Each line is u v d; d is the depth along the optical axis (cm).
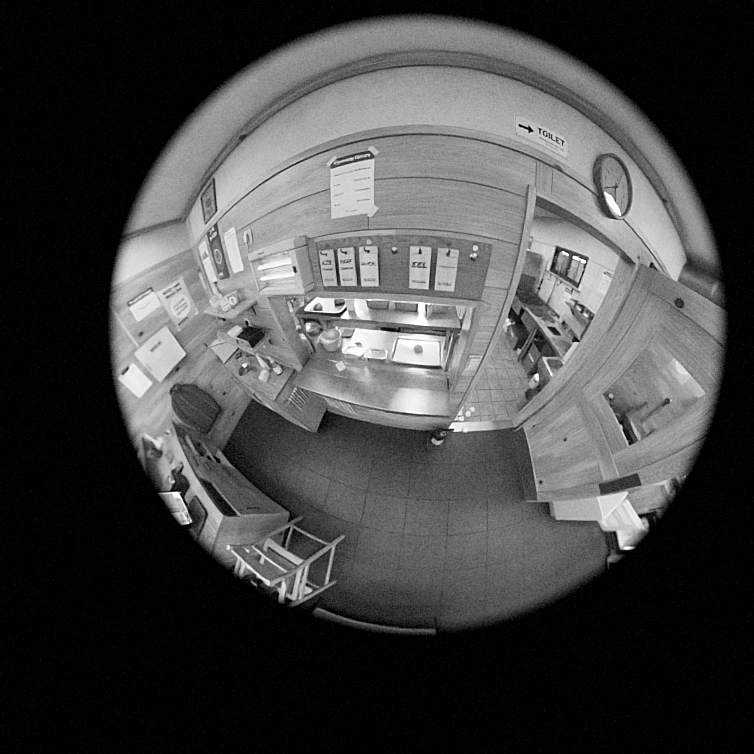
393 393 93.2
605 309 55.0
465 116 18.8
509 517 57.7
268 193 32.6
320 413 140.0
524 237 40.6
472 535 50.0
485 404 177.8
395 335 140.4
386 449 130.6
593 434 43.4
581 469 38.3
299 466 91.6
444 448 133.9
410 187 37.1
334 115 17.2
